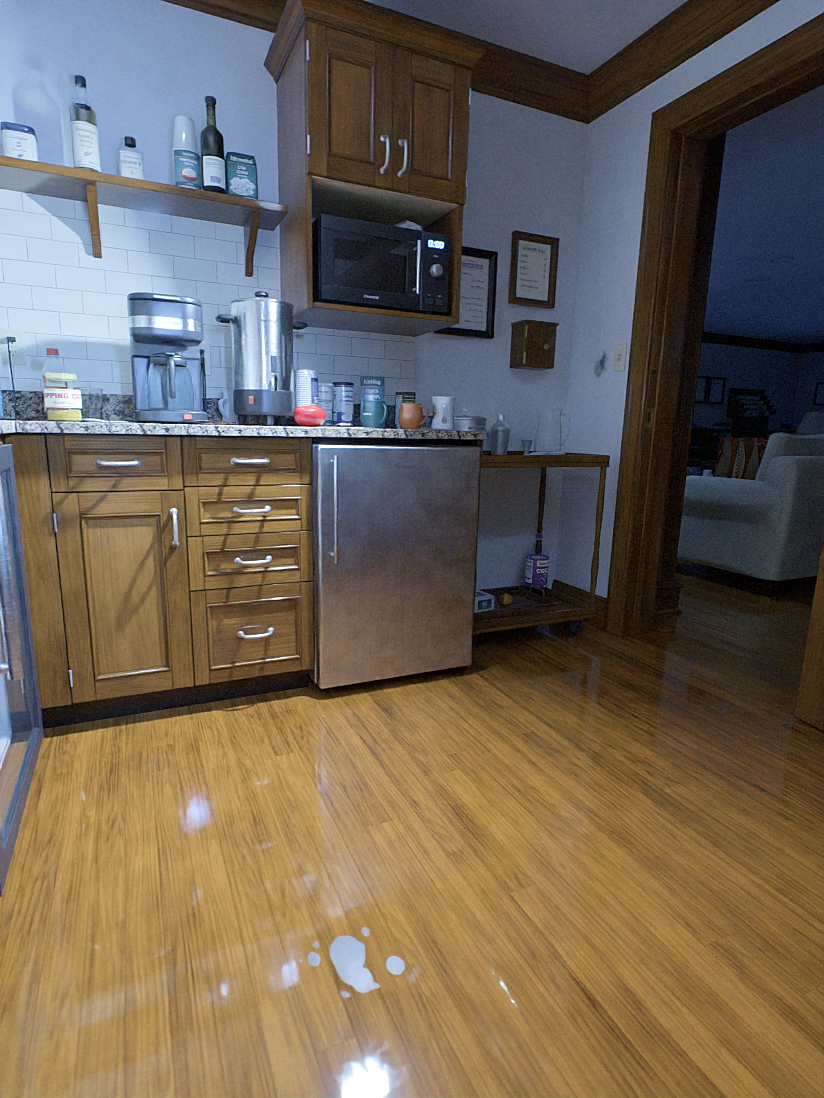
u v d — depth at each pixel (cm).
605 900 120.7
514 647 260.5
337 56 189.3
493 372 280.8
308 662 205.7
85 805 146.7
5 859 107.6
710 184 274.8
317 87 188.4
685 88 228.7
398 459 199.8
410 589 211.3
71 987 99.5
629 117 254.0
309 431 186.8
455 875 126.5
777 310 736.1
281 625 199.9
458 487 211.3
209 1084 85.4
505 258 272.0
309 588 200.6
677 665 244.4
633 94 250.9
